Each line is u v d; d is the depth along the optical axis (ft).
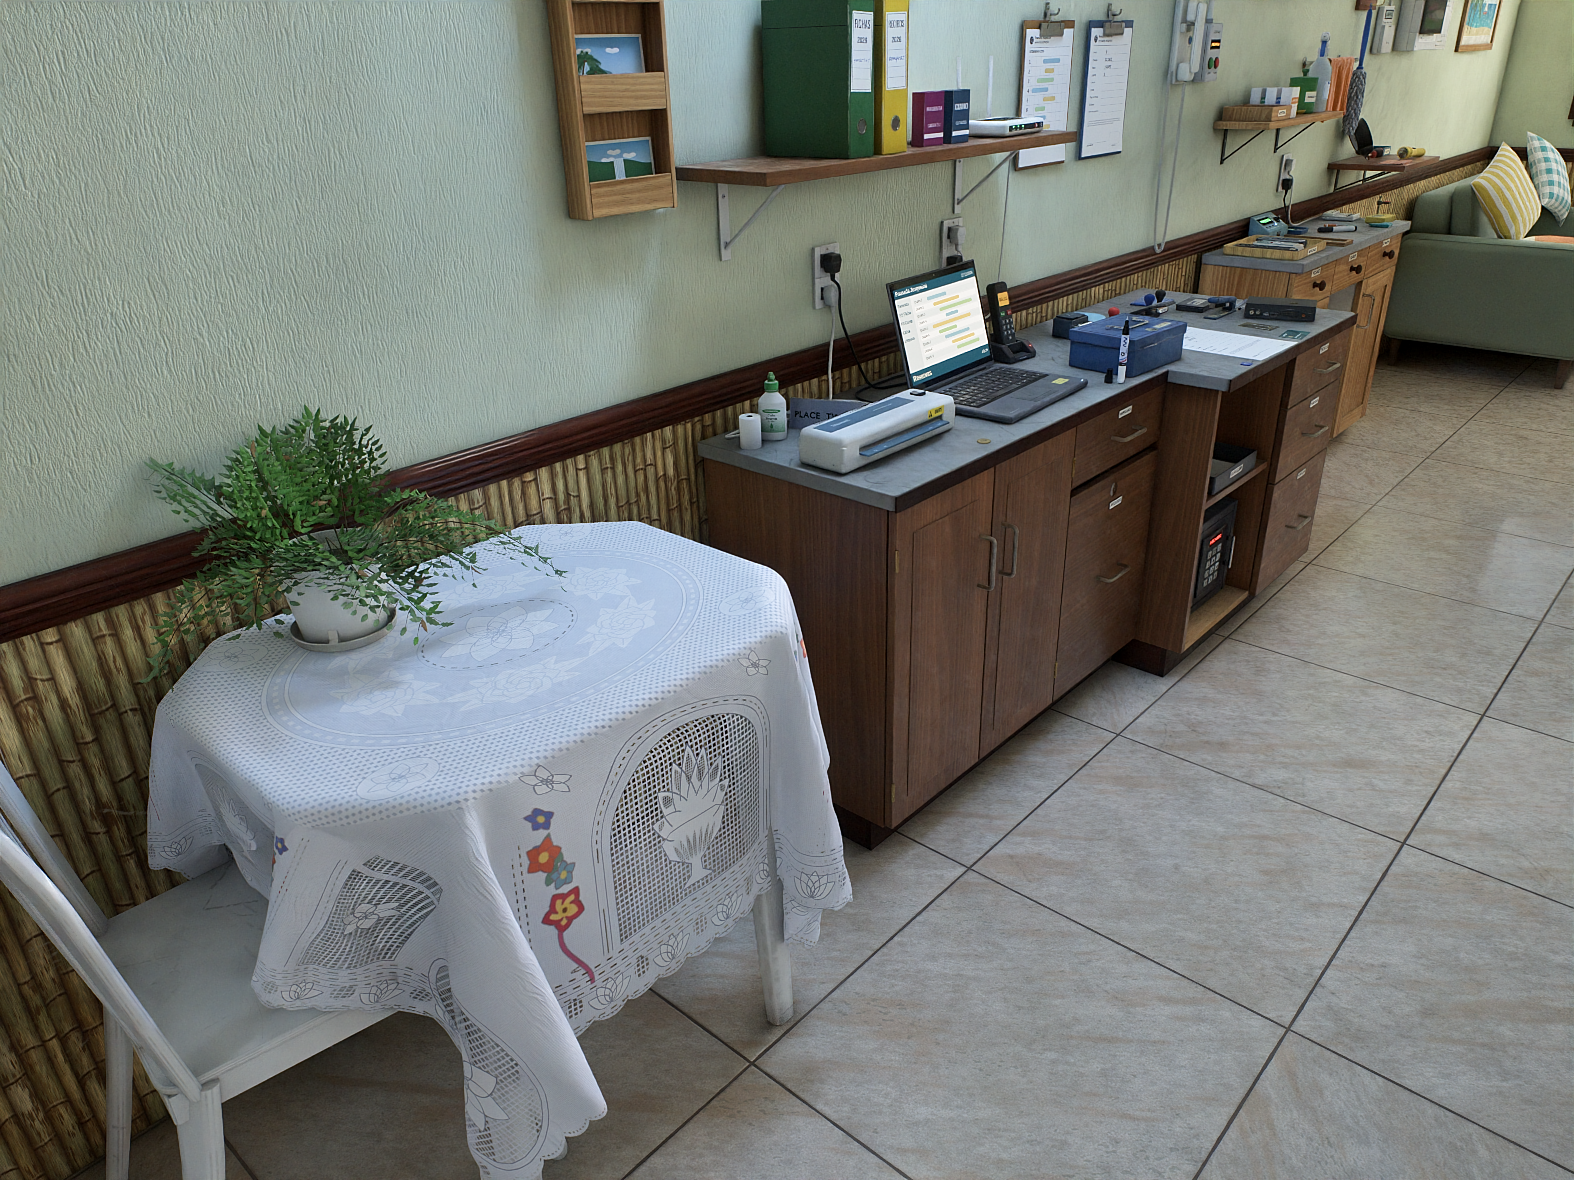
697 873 4.909
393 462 5.428
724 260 6.691
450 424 5.605
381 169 4.988
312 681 4.553
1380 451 13.782
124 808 4.903
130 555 4.604
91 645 4.617
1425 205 16.478
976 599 6.910
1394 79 14.775
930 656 6.667
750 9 6.310
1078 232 9.721
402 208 5.110
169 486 4.686
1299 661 9.201
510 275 5.627
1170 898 6.699
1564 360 15.786
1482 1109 5.334
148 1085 5.353
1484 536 11.384
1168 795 7.613
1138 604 8.925
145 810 4.975
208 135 4.432
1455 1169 5.056
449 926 3.949
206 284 4.577
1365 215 15.387
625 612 5.046
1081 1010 5.941
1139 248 10.661
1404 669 9.043
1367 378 13.988
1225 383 7.813
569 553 5.660
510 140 5.421
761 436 6.815
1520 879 6.772
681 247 6.413
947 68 7.763
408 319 5.281
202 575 4.488
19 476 4.269
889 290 7.167
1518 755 7.931
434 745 4.105
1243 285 11.412
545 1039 4.107
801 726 5.031
